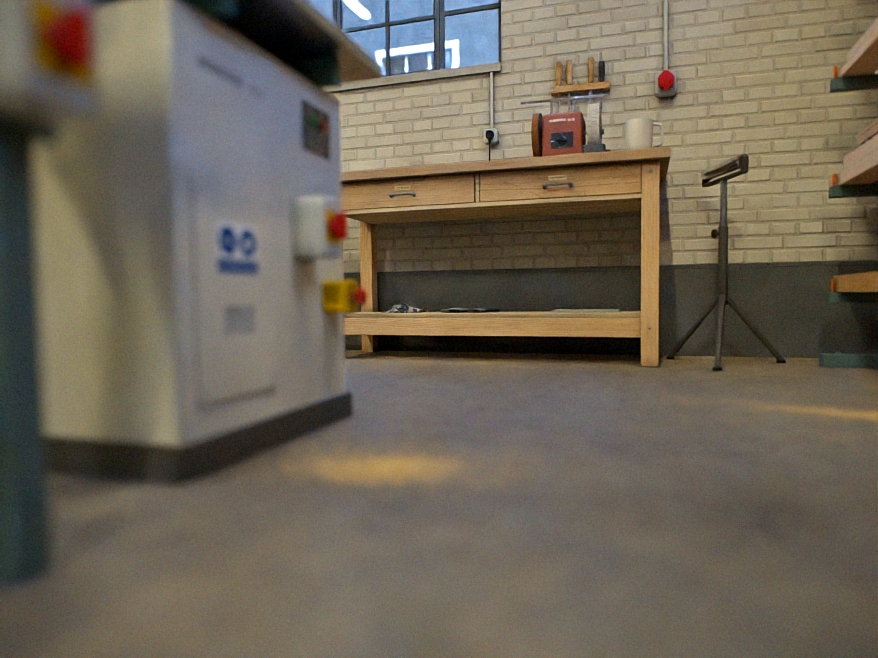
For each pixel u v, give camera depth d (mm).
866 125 2730
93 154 1039
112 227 1034
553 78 3135
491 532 788
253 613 589
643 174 2530
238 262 1148
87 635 550
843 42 2738
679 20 2940
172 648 530
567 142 2781
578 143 2767
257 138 1209
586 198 2609
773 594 613
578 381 2158
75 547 749
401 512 865
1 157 627
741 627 553
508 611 589
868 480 979
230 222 1125
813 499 894
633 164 2542
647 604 598
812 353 2844
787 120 2824
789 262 2856
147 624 570
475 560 704
